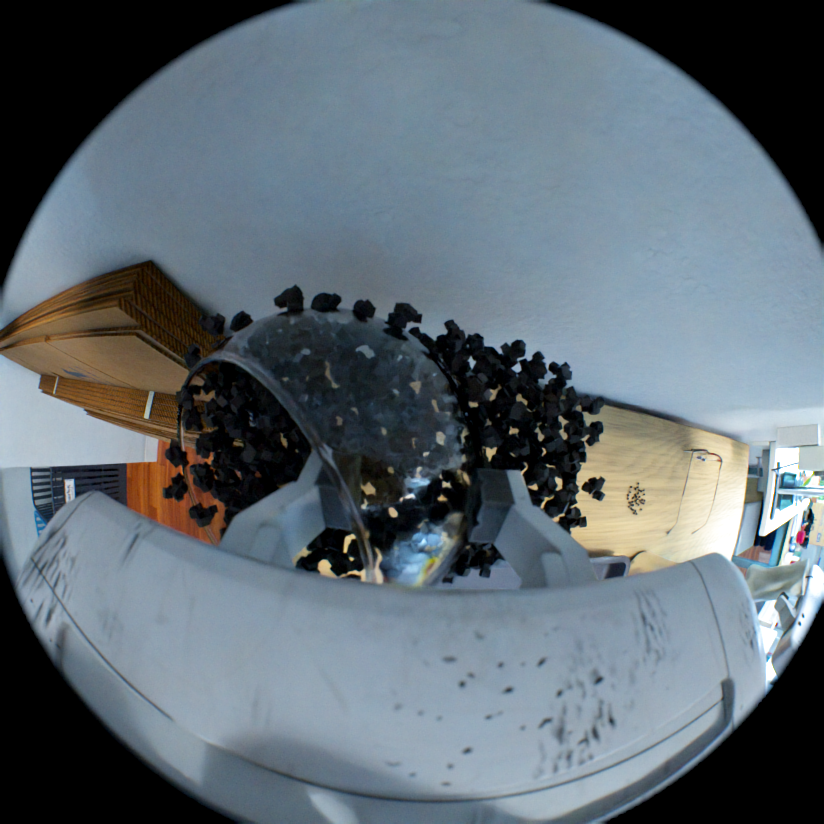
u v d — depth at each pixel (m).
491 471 0.089
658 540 0.342
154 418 0.308
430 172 0.079
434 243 0.124
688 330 0.133
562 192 0.075
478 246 0.121
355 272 0.157
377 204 0.099
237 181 0.075
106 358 0.170
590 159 0.055
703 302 0.099
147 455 0.919
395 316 0.114
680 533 0.349
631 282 0.114
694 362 0.172
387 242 0.126
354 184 0.086
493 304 0.177
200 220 0.094
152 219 0.079
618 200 0.068
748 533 1.091
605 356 0.220
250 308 0.213
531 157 0.063
